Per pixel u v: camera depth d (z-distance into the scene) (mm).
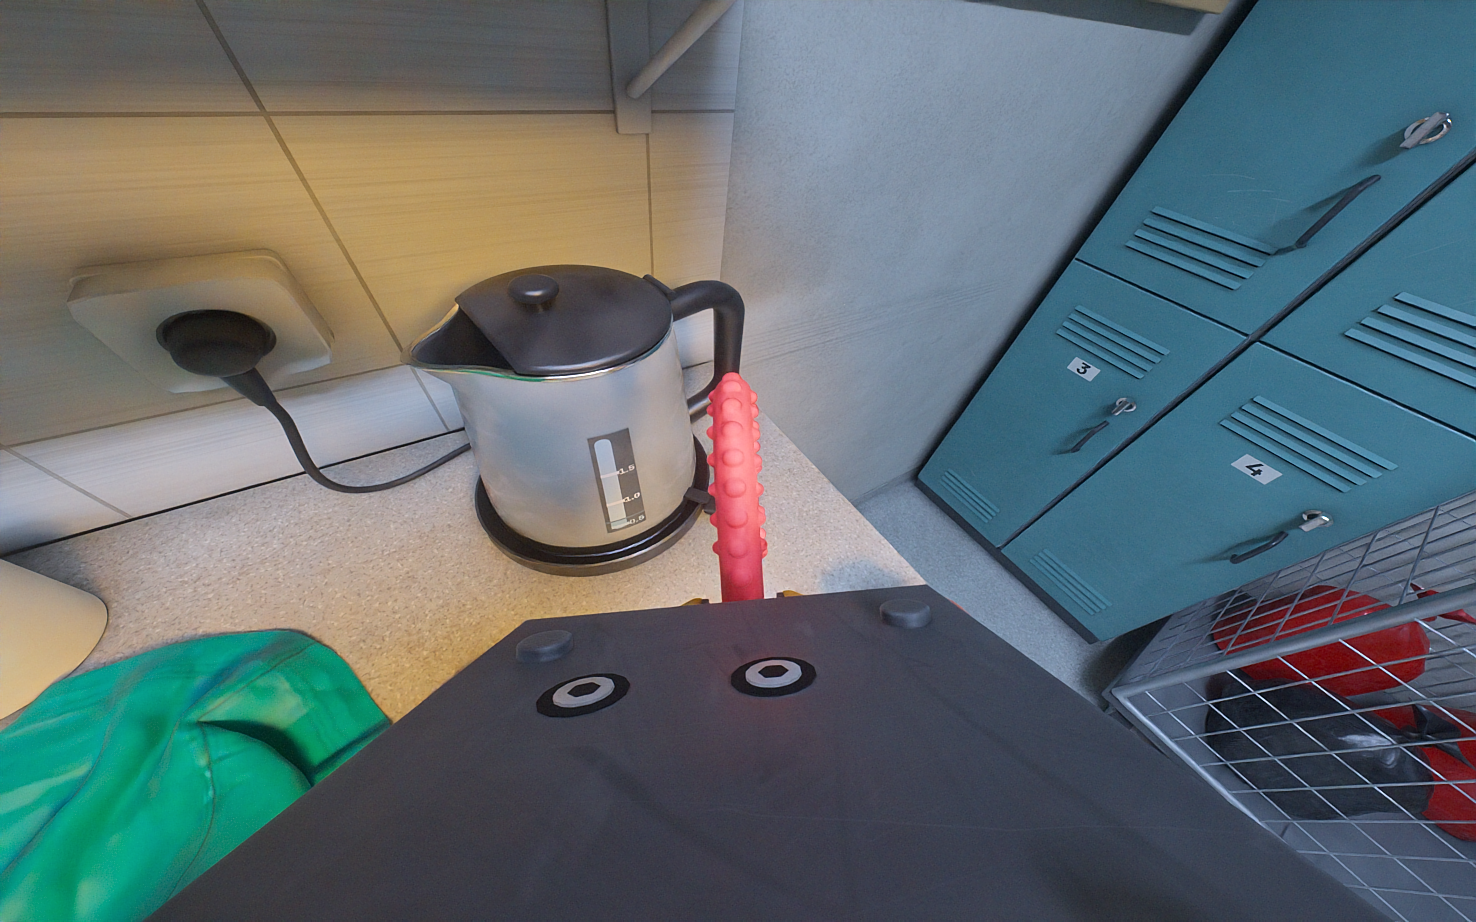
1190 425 836
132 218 251
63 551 336
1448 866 862
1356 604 932
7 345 260
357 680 298
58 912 211
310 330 300
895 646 54
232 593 328
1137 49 604
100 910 217
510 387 247
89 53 210
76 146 225
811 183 484
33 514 323
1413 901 820
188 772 243
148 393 309
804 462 476
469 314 266
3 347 260
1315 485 732
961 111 521
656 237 422
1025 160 647
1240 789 914
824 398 837
